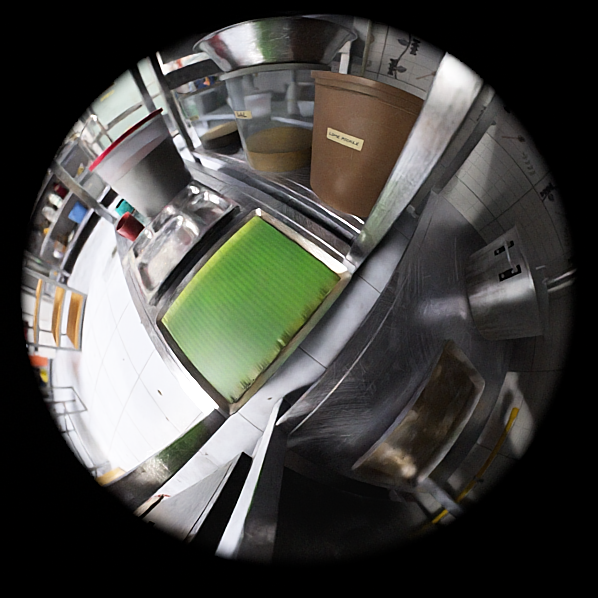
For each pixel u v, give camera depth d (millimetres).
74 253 678
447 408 241
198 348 290
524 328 133
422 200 549
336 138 220
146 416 380
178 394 435
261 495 83
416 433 230
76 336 382
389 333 318
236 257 344
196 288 323
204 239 345
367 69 196
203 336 298
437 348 304
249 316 312
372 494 287
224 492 113
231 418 424
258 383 274
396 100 100
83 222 539
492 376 256
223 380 276
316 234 383
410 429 236
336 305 538
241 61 91
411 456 207
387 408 270
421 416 244
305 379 472
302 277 335
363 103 129
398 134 159
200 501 86
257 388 265
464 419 208
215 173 470
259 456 169
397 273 357
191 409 422
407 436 231
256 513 53
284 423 266
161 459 79
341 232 618
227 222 370
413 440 224
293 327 310
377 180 273
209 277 330
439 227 408
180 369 291
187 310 310
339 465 228
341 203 375
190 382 284
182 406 422
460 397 245
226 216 350
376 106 125
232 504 93
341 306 537
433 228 405
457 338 307
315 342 505
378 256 591
